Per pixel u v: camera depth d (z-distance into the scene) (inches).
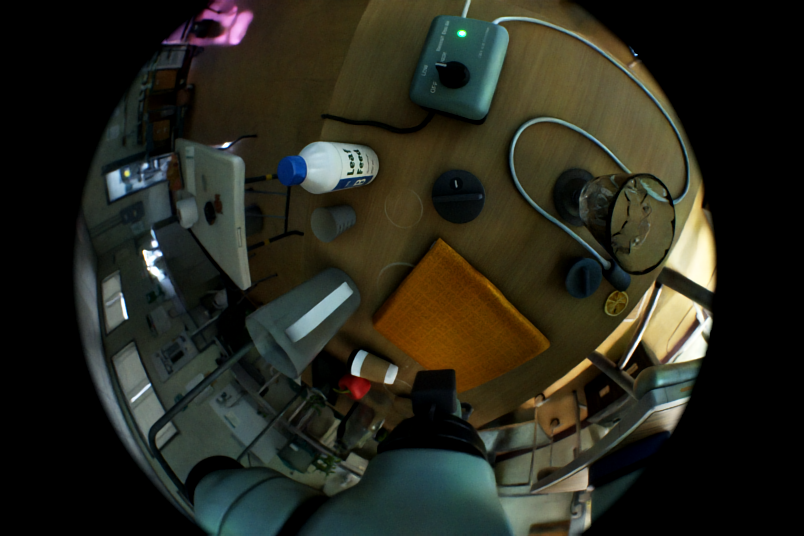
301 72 37.85
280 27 30.86
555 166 7.33
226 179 22.47
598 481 3.65
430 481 2.40
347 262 15.27
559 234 8.53
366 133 10.58
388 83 8.71
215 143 65.75
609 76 3.37
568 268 8.62
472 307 11.81
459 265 11.03
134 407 34.34
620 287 6.76
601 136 5.37
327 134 11.53
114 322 53.19
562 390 44.83
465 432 3.63
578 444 27.71
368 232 13.41
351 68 8.86
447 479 2.40
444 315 13.02
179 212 30.56
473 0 4.24
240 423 68.13
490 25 3.82
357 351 17.92
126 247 93.21
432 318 13.48
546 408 50.03
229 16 28.70
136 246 99.64
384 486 2.34
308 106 42.17
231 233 27.08
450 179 9.48
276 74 40.27
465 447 3.48
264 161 56.36
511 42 5.11
